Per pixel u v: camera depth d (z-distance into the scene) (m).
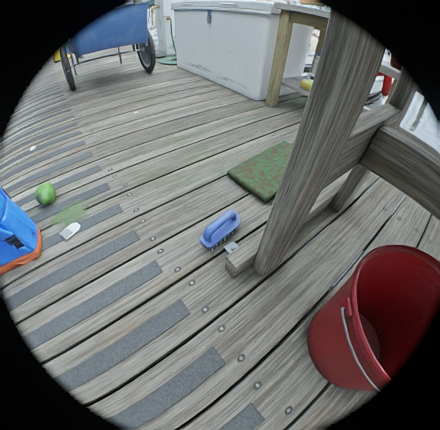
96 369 0.403
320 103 0.226
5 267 0.507
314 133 0.251
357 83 0.203
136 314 0.492
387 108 0.422
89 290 0.520
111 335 0.455
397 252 0.350
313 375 0.420
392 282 0.403
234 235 0.659
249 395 0.395
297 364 0.436
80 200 0.723
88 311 0.483
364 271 0.392
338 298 0.353
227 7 1.141
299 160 0.290
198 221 0.694
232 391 0.399
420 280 0.356
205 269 0.580
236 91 1.494
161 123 1.127
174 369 0.421
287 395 0.395
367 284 0.435
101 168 0.849
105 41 1.203
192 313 0.503
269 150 0.934
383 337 0.448
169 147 0.967
